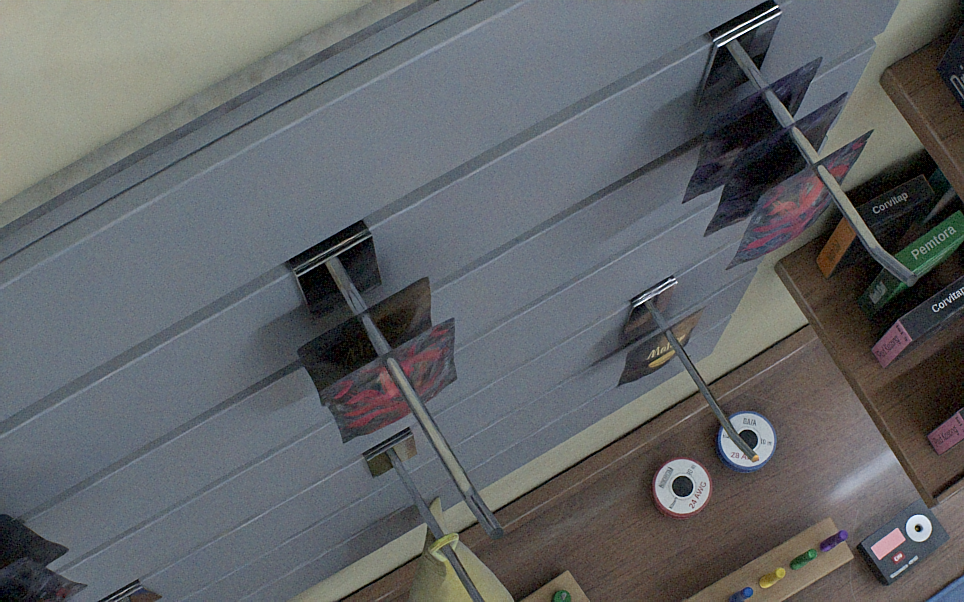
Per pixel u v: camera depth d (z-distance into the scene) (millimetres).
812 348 1391
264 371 544
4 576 465
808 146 503
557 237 598
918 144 930
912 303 994
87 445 508
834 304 994
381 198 458
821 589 1327
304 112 380
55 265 373
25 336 400
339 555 973
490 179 496
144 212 376
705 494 1338
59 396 460
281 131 379
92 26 322
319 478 755
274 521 776
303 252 472
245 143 378
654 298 787
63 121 350
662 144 565
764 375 1364
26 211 366
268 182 402
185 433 559
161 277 418
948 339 986
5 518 468
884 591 1325
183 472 603
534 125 487
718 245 773
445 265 551
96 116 357
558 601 1280
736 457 1348
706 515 1350
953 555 1334
